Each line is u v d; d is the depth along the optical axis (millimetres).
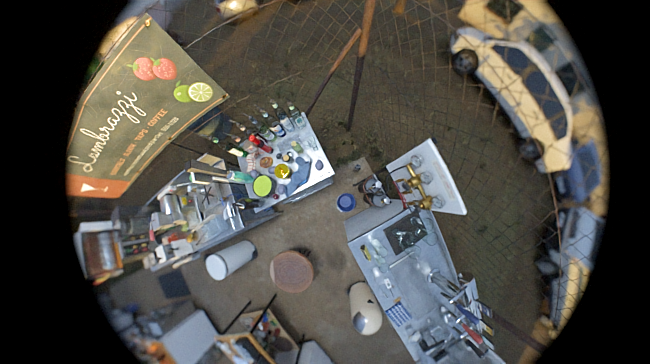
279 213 1560
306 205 1713
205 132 1531
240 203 650
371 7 438
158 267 717
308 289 1510
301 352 1112
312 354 1061
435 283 677
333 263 1583
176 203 666
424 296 702
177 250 653
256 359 630
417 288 718
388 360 1237
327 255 1602
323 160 914
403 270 763
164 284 1334
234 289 1460
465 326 322
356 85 1035
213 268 988
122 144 286
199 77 382
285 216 1683
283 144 932
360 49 705
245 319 1098
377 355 1270
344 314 1442
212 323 1229
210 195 817
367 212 1400
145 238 645
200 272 1471
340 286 1525
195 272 1463
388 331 1373
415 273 738
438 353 593
